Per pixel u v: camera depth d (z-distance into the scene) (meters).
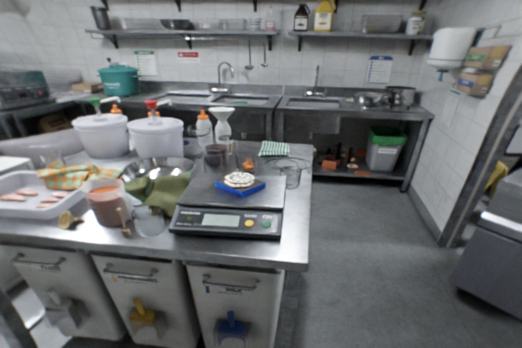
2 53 2.888
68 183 1.069
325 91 3.011
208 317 1.103
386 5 2.619
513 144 2.456
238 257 0.774
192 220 0.851
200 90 3.232
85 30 2.779
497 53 1.591
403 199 2.761
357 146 3.371
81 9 2.963
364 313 1.576
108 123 1.298
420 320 1.534
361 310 1.595
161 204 0.923
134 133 1.254
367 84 3.004
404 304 1.633
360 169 2.943
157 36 3.004
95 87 3.168
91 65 3.250
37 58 3.175
